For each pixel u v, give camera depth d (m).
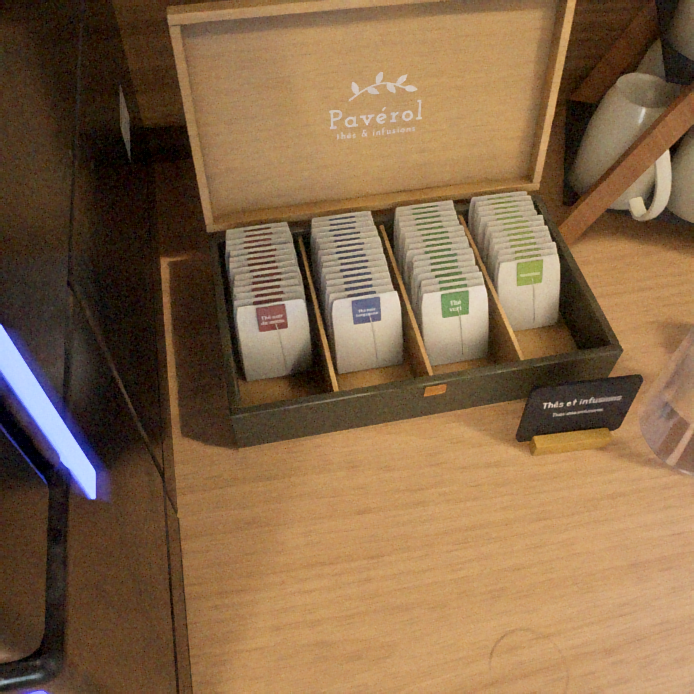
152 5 0.617
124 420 0.366
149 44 0.647
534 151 0.636
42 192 0.272
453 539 0.515
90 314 0.327
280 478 0.542
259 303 0.562
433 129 0.606
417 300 0.588
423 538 0.515
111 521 0.301
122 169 0.498
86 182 0.362
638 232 0.711
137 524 0.355
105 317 0.359
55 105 0.316
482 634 0.475
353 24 0.528
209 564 0.500
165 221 0.706
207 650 0.466
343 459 0.552
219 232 0.699
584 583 0.497
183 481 0.538
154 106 0.701
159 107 0.703
